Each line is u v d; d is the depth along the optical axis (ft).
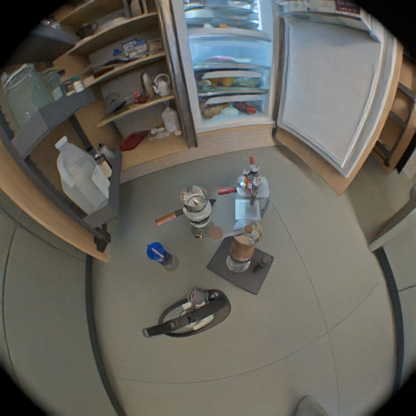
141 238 2.246
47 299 0.756
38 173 0.636
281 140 2.784
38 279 0.740
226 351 1.285
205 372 1.126
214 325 1.432
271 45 1.245
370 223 1.867
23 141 0.351
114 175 1.650
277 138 2.871
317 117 1.544
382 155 2.223
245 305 1.596
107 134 2.667
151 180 2.978
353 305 1.231
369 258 1.531
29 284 0.584
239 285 1.697
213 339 1.391
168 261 1.793
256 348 1.260
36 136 0.423
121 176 2.919
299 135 2.117
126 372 1.048
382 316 0.865
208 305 1.038
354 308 1.198
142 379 1.013
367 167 2.789
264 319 1.462
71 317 0.983
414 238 0.594
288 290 1.614
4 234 0.396
